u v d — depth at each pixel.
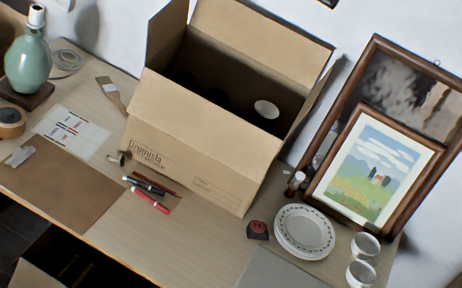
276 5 1.983
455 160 2.032
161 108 1.865
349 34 1.942
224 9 1.996
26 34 1.933
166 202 1.980
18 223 2.685
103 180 1.954
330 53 1.952
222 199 2.016
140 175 2.013
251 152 1.840
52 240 2.473
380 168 2.058
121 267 2.531
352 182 2.105
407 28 1.863
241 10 1.979
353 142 2.053
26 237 2.650
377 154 2.044
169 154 1.993
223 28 2.030
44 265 2.417
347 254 2.076
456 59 1.857
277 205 2.128
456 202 2.110
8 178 1.845
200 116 1.844
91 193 1.905
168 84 1.839
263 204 2.110
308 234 2.037
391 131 2.002
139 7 2.177
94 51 2.362
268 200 2.130
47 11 2.346
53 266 2.470
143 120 1.889
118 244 1.813
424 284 2.354
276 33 1.978
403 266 2.344
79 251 2.593
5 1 2.399
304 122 2.174
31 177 1.874
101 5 2.237
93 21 2.288
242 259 1.921
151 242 1.855
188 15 2.123
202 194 2.035
